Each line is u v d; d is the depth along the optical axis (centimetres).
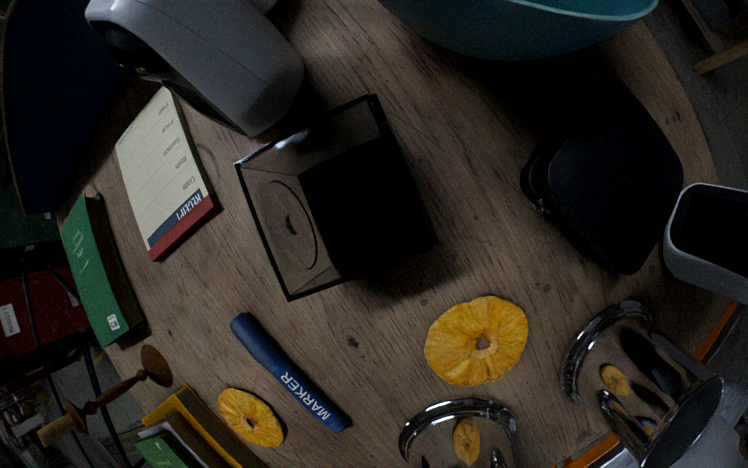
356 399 22.4
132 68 8.9
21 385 69.8
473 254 19.7
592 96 12.7
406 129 19.6
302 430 23.8
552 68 17.2
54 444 356.2
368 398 22.2
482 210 19.3
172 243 22.8
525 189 17.8
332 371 22.4
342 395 22.6
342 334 21.9
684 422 8.6
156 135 22.0
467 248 19.8
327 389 22.7
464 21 9.1
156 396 27.5
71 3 9.4
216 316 23.7
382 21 18.8
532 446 20.4
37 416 285.5
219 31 10.1
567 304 18.9
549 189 14.1
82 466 271.8
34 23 7.1
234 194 22.1
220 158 22.0
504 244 19.3
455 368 20.2
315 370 22.7
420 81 19.0
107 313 23.4
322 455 23.9
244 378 24.1
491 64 18.0
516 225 19.0
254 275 22.6
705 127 70.6
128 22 6.2
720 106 64.3
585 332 18.1
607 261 14.3
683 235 13.3
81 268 23.8
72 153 24.2
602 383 14.3
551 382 19.6
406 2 9.5
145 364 25.1
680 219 13.9
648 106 15.7
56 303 92.2
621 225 12.9
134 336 26.7
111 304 23.0
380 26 18.9
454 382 20.2
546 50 9.8
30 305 42.0
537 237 18.9
